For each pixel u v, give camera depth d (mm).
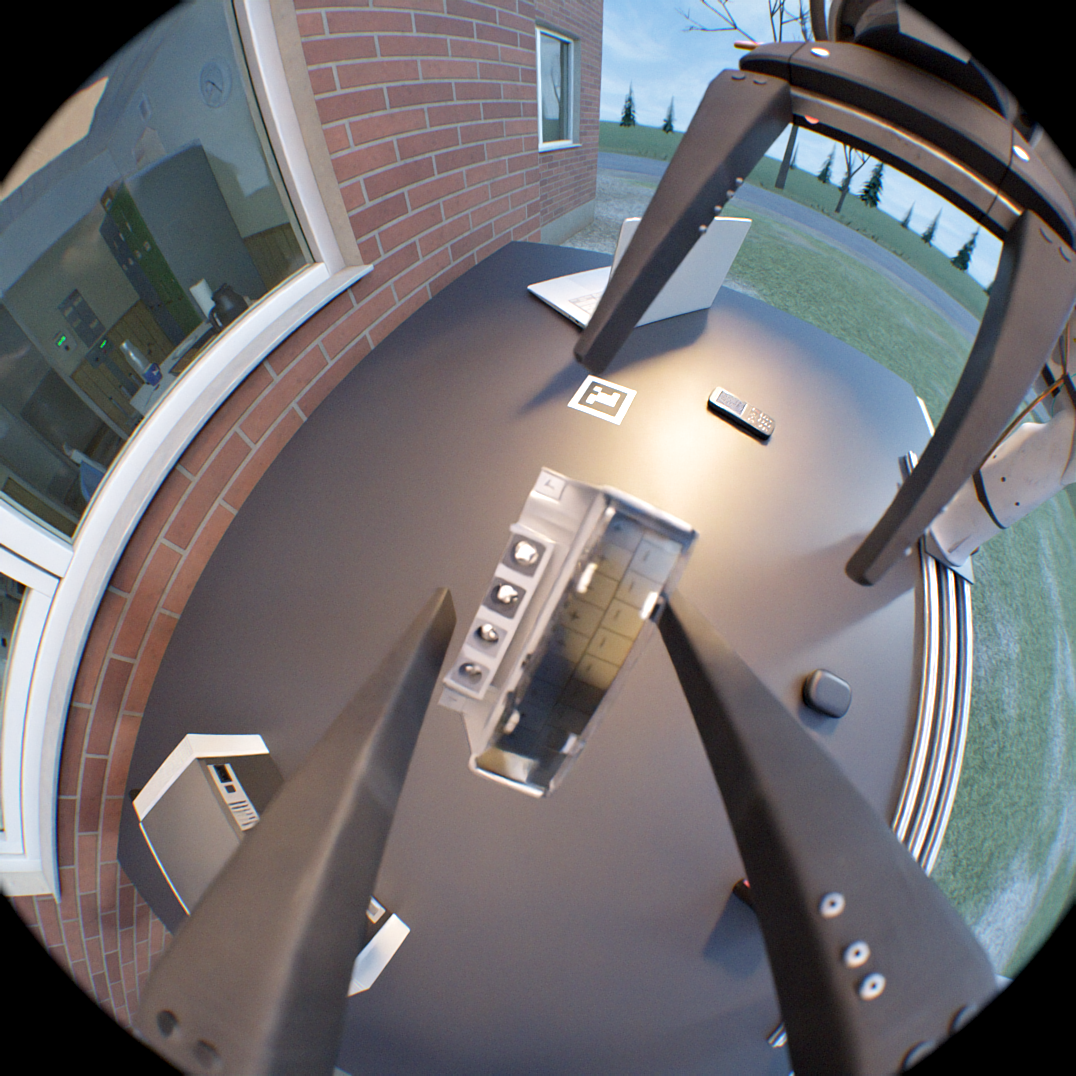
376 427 525
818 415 536
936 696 306
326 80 191
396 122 369
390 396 555
